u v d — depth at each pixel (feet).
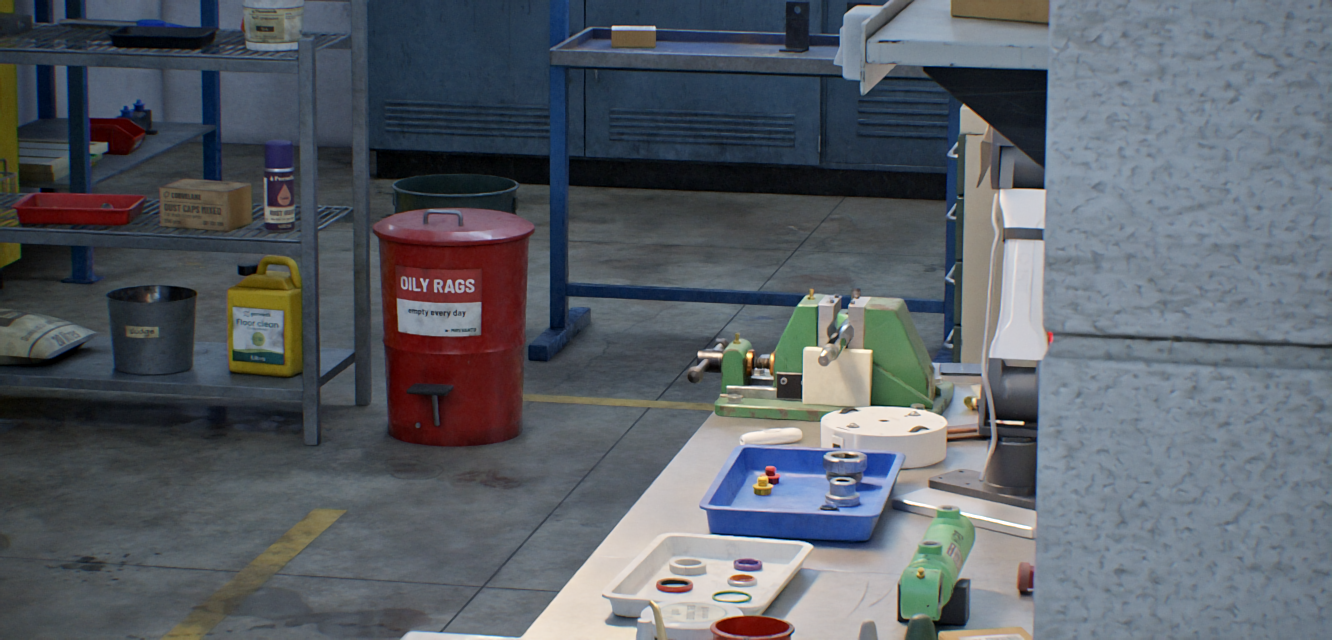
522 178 38.231
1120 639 5.269
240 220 27.169
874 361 15.164
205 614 22.696
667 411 28.132
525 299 27.192
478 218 27.065
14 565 23.782
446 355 26.827
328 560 23.935
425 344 26.848
